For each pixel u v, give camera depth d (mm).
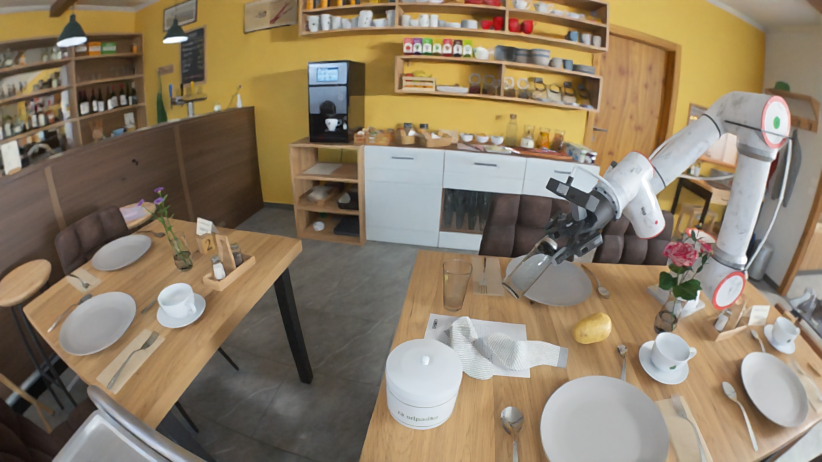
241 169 2754
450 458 398
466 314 747
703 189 2010
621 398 456
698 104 2098
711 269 539
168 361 502
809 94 1142
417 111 2627
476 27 2083
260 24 2464
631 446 355
